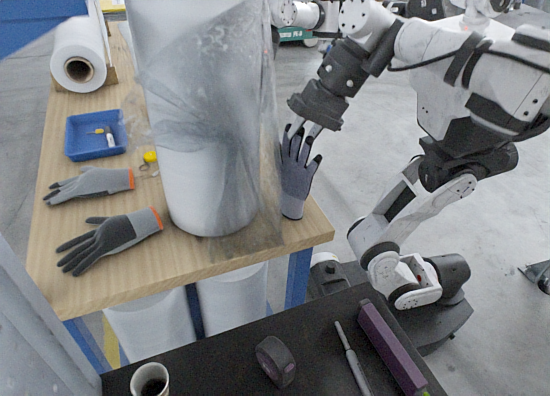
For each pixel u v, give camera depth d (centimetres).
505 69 45.7
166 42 54.1
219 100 61.3
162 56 55.8
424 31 53.4
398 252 121.0
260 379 62.2
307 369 63.9
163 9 51.1
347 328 70.2
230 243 82.2
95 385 56.3
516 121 48.0
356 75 64.2
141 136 112.7
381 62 61.0
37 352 45.0
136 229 78.4
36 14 42.3
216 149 67.4
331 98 68.1
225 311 111.8
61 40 119.7
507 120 48.1
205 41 54.2
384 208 122.1
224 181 72.9
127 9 55.5
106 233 75.9
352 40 63.0
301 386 61.7
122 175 91.7
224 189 74.2
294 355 65.7
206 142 65.9
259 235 84.5
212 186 72.7
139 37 56.1
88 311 71.2
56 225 83.4
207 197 74.4
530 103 46.8
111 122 117.4
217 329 120.7
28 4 41.4
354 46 62.7
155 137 69.9
